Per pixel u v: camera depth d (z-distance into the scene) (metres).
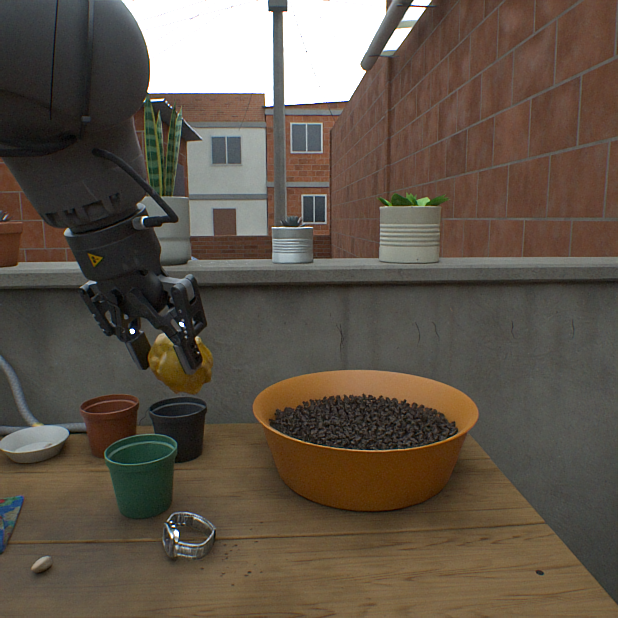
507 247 1.999
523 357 1.035
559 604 0.511
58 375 0.982
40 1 0.302
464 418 0.782
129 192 0.420
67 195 0.395
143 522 0.663
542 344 1.033
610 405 1.068
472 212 2.358
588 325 1.031
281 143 9.735
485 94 2.172
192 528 0.651
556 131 1.618
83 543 0.622
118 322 0.503
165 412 0.880
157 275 0.467
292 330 0.995
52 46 0.311
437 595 0.530
